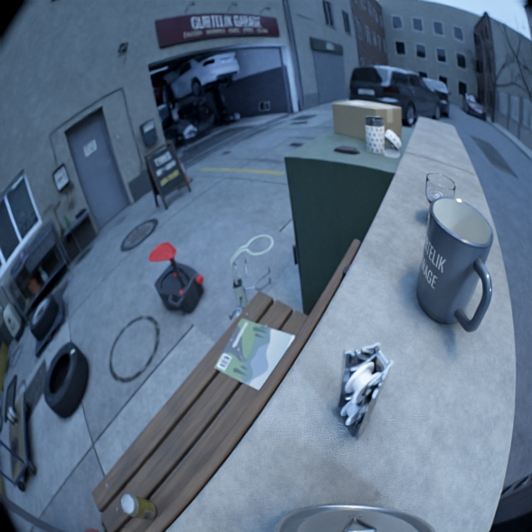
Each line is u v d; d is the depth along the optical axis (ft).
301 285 4.098
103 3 5.338
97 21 5.886
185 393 2.364
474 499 0.235
